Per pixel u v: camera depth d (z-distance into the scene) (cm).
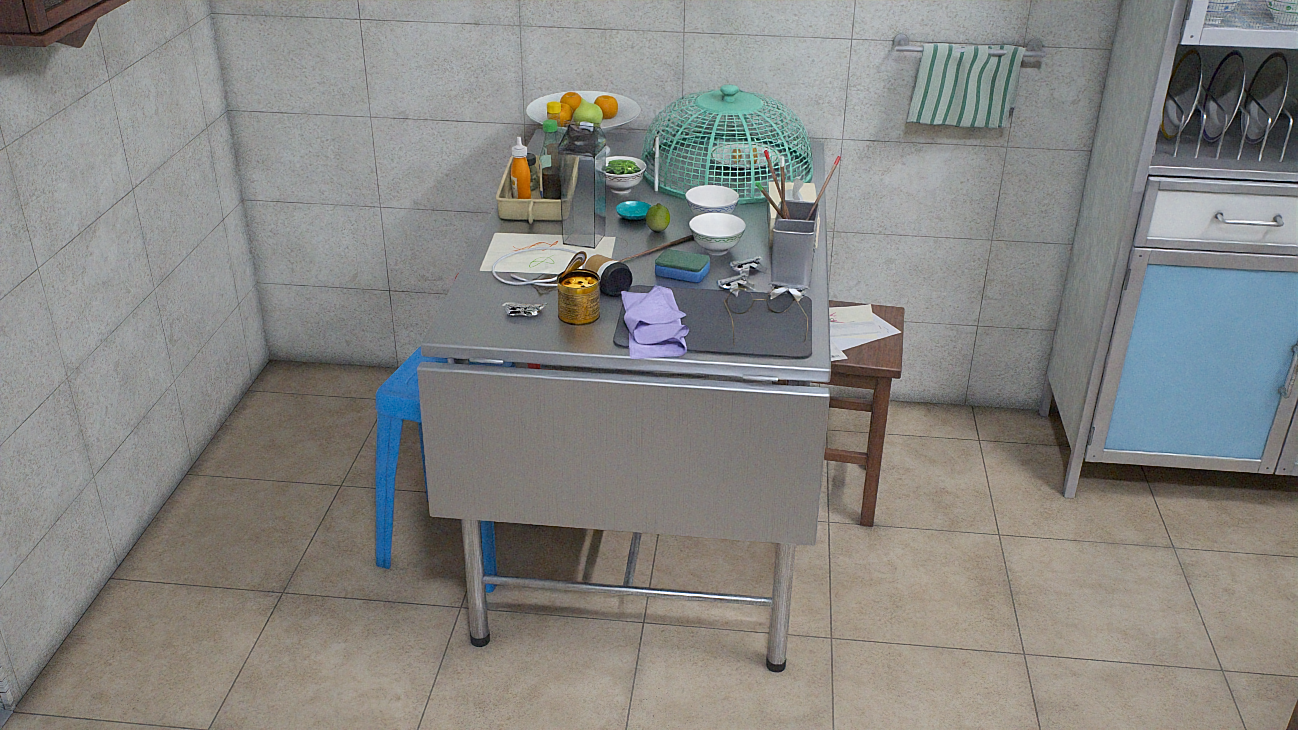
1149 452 296.4
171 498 303.8
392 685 251.0
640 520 228.6
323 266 343.4
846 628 266.5
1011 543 291.8
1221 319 277.3
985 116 294.8
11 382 237.1
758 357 216.3
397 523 296.2
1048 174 307.6
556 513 229.9
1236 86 269.1
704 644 262.0
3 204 231.1
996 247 318.8
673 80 305.9
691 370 216.1
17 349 238.3
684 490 224.4
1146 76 261.4
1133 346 283.0
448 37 306.6
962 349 334.8
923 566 284.4
